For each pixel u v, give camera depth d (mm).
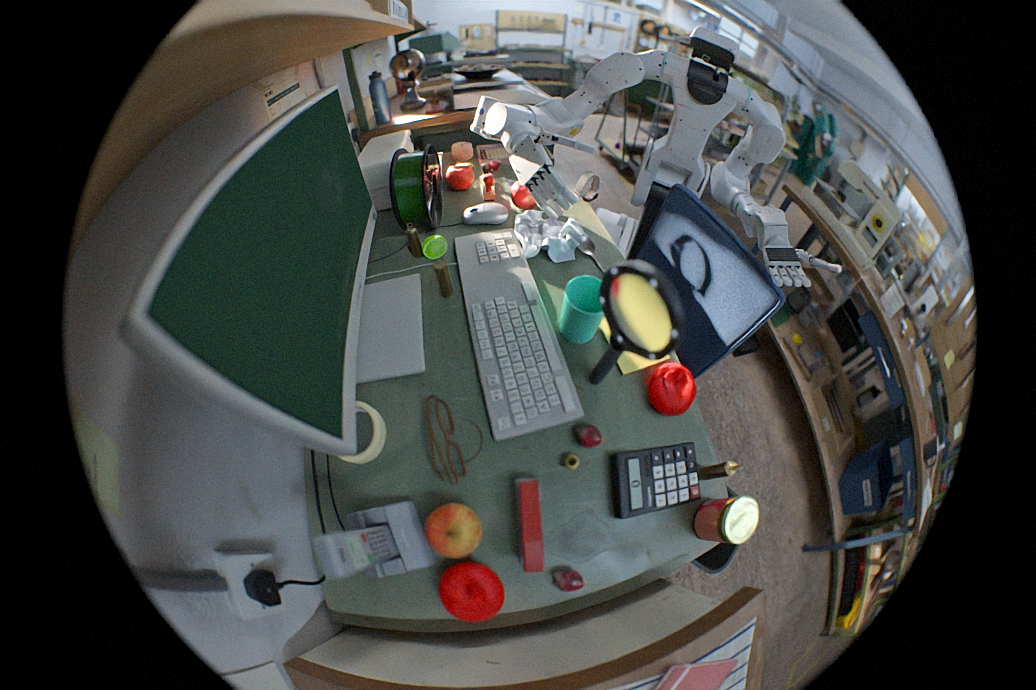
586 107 654
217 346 116
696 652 111
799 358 997
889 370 375
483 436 406
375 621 228
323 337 281
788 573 594
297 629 142
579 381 456
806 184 3397
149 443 79
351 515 294
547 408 410
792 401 1146
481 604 248
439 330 500
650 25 2212
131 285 77
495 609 244
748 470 975
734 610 136
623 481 348
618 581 285
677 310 240
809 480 872
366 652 167
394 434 399
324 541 171
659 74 478
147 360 59
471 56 1460
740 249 508
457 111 818
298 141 216
